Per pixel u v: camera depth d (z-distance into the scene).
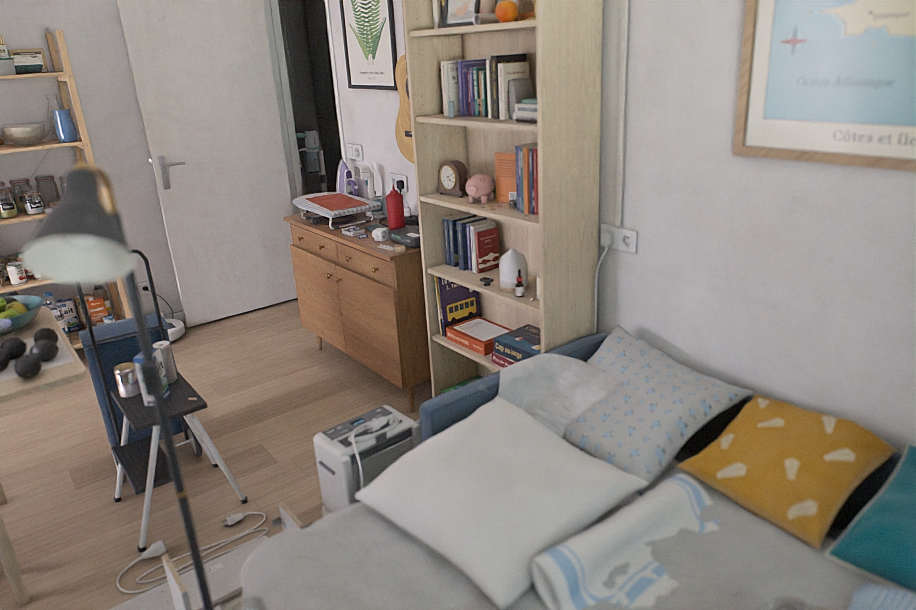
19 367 2.049
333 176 7.375
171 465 1.483
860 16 1.637
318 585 1.584
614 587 1.573
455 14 2.506
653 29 2.101
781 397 2.078
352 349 3.465
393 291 2.966
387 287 3.004
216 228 4.365
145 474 2.468
